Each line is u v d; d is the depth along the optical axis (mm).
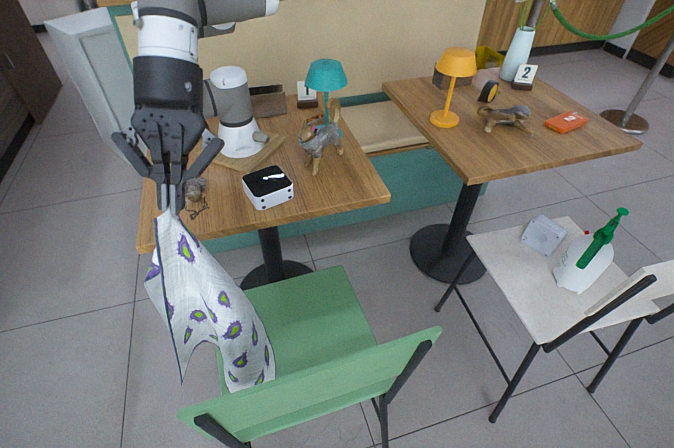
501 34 3147
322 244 1759
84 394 1263
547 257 1106
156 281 497
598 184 2068
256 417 580
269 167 895
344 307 989
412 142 1590
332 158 990
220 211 844
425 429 1181
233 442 630
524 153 1003
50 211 1938
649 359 1335
